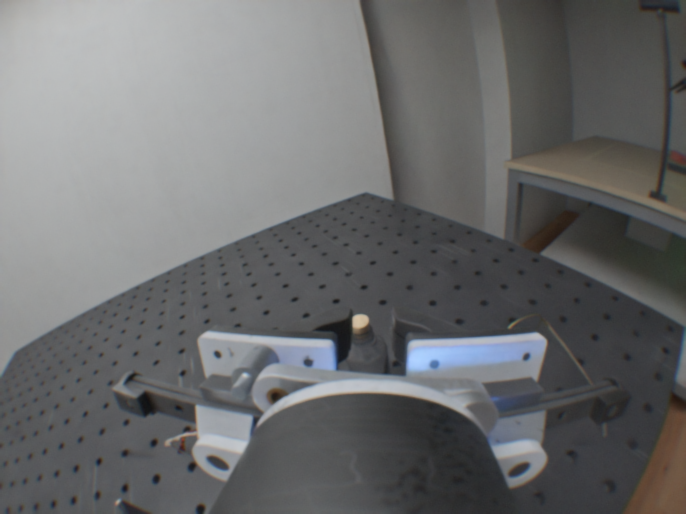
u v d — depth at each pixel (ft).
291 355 0.239
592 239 4.030
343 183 2.948
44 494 0.420
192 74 1.789
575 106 5.163
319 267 1.675
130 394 0.217
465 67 3.808
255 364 0.206
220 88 1.966
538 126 4.540
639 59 2.835
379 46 3.020
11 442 0.581
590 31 3.537
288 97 2.295
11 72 0.768
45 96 1.115
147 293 1.844
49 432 0.718
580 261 3.612
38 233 1.490
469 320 1.064
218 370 0.251
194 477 0.648
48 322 1.740
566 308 0.961
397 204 2.360
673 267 2.680
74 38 1.040
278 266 1.788
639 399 0.508
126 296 1.881
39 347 1.408
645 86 3.081
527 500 0.442
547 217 6.152
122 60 1.405
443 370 0.228
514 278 1.217
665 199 1.352
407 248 1.671
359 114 2.710
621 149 3.252
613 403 0.169
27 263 1.479
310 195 2.815
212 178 2.261
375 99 2.721
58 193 1.516
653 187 1.680
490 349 0.221
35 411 0.819
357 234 1.977
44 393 0.954
